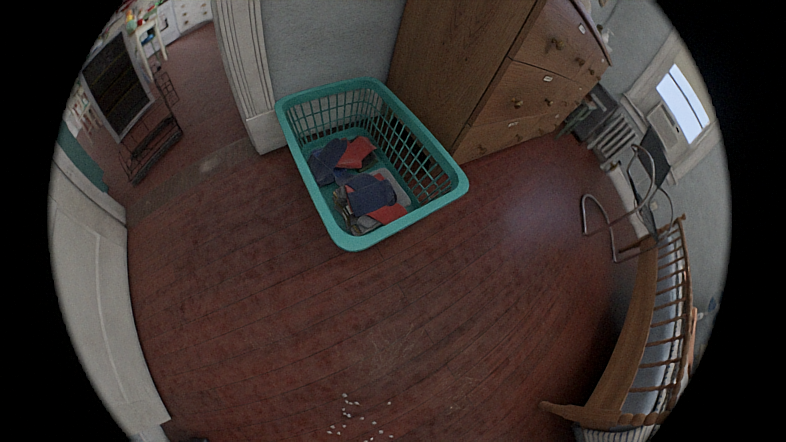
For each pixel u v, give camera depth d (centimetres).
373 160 83.0
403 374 55.4
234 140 77.9
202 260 55.9
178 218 58.5
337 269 65.9
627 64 69.6
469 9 33.4
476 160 97.9
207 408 32.8
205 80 94.1
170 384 30.5
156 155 61.7
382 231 46.1
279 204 70.6
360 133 89.1
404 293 66.7
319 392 48.2
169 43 136.8
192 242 57.1
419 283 68.9
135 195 54.1
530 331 67.4
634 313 47.3
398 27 57.7
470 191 88.9
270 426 38.0
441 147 60.0
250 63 43.2
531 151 114.6
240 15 27.9
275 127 70.0
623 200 133.1
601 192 125.7
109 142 55.1
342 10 43.5
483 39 36.5
